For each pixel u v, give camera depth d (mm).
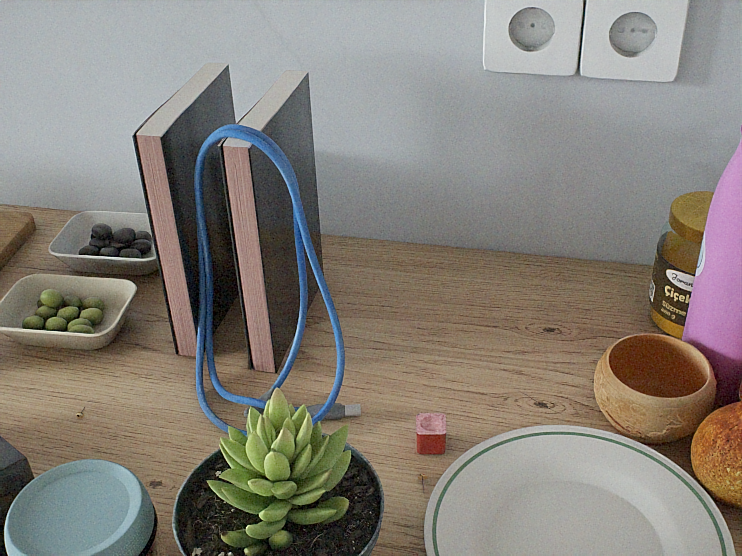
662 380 715
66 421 720
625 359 713
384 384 744
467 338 789
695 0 726
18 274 896
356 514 506
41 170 979
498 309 821
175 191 693
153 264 868
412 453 679
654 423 644
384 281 864
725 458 595
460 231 902
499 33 766
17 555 502
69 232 912
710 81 760
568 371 749
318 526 500
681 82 766
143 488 539
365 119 855
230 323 818
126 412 727
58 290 839
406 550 606
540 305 824
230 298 835
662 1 720
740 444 590
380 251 906
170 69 872
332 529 493
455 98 822
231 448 476
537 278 859
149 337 805
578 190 846
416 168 873
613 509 620
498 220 885
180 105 704
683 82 766
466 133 840
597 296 832
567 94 796
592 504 624
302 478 504
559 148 827
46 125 944
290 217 748
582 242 877
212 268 745
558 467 646
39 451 694
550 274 863
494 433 693
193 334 767
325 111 860
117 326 788
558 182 846
